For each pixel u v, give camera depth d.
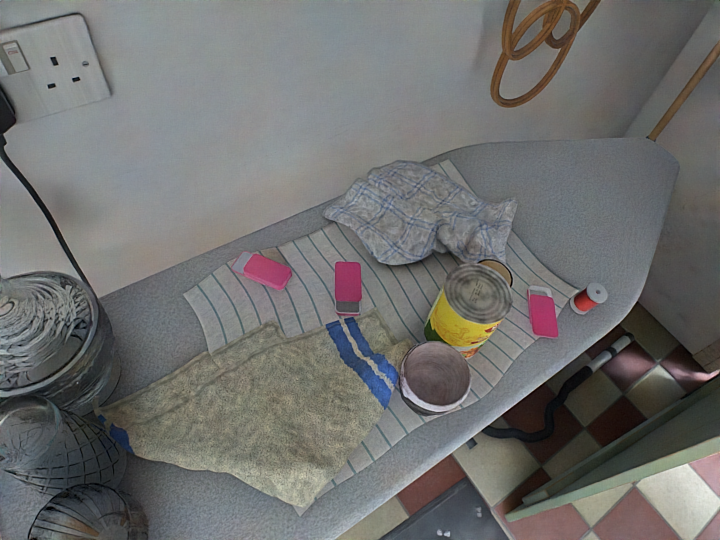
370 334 0.574
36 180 0.500
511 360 0.581
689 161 1.401
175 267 0.601
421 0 0.626
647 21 1.041
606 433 1.466
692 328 1.625
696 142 1.362
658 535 1.311
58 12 0.398
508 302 0.508
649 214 0.759
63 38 0.405
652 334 1.695
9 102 0.410
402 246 0.638
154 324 0.553
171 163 0.589
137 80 0.486
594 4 0.742
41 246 0.565
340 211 0.661
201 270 0.602
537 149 0.816
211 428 0.481
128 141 0.532
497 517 1.296
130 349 0.533
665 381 1.593
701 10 1.166
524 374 0.574
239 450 0.452
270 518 0.455
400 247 0.637
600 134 1.406
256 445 0.452
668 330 1.711
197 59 0.507
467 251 0.642
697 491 1.394
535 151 0.812
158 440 0.463
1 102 0.392
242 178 0.681
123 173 0.559
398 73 0.707
